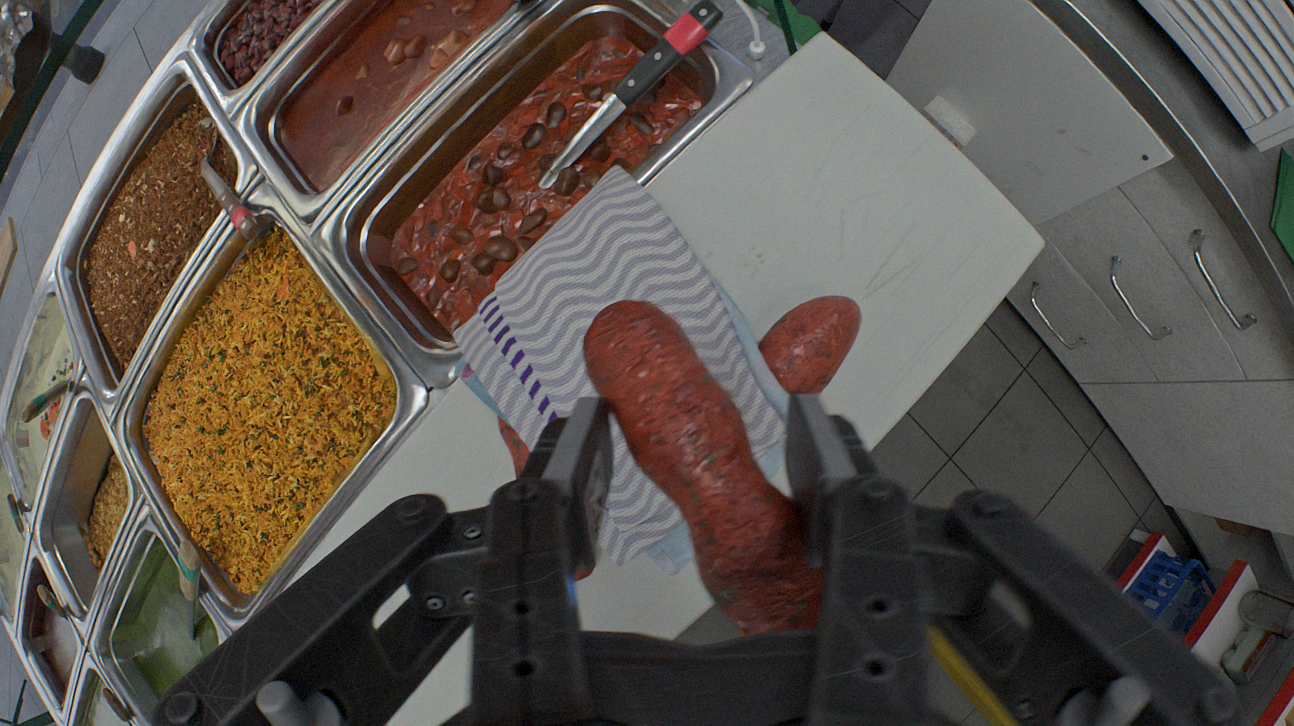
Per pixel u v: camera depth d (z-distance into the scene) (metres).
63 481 0.406
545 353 0.311
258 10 0.406
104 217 0.427
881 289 0.320
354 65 0.415
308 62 0.400
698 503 0.115
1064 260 0.837
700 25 0.345
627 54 0.425
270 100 0.395
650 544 0.309
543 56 0.402
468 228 0.425
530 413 0.301
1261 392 0.565
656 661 0.058
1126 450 1.159
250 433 0.362
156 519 0.373
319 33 0.383
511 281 0.333
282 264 0.393
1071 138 0.585
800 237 0.324
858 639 0.052
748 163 0.328
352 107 0.413
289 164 0.401
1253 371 0.562
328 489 0.380
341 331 0.388
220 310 0.386
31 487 0.414
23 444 0.431
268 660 0.051
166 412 0.379
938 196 0.321
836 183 0.324
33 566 0.392
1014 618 0.078
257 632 0.055
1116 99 0.476
